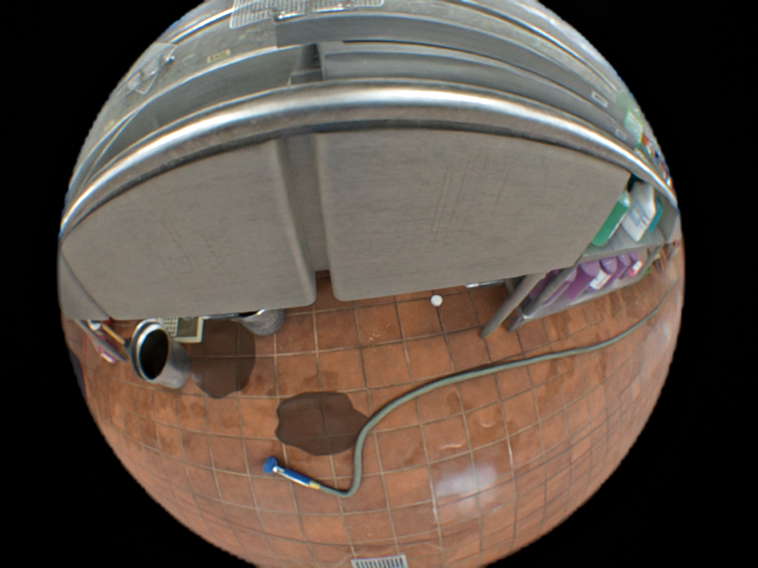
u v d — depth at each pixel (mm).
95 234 229
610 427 703
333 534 586
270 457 721
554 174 305
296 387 914
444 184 309
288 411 863
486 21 528
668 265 1323
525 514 557
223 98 639
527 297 959
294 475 698
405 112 198
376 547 549
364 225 348
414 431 838
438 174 295
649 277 1217
